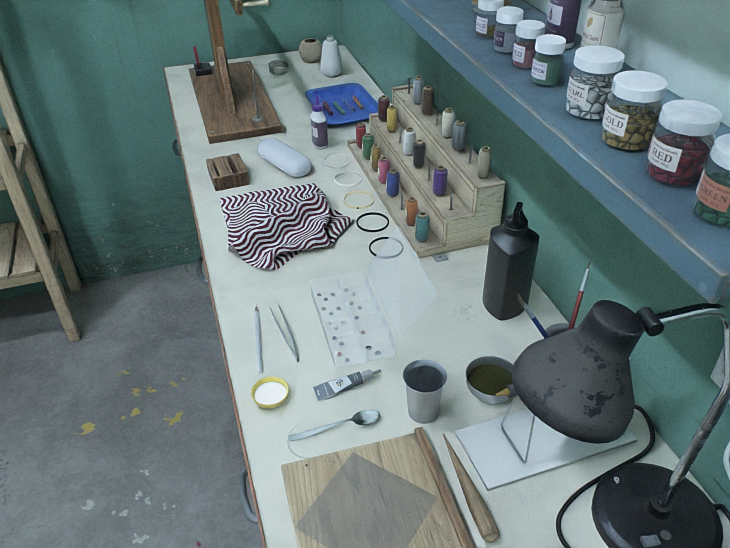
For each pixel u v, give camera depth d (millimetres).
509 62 878
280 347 1100
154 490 1770
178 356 2148
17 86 1983
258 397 1005
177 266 2509
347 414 990
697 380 860
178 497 1753
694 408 876
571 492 885
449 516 843
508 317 1138
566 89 810
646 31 822
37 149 2107
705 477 884
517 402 1003
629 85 657
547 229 1147
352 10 1996
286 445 949
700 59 749
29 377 2087
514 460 916
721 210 572
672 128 606
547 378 623
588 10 813
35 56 1950
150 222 2374
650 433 946
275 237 1311
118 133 2154
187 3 1989
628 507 839
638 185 640
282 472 901
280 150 1533
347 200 1440
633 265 939
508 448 931
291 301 1188
